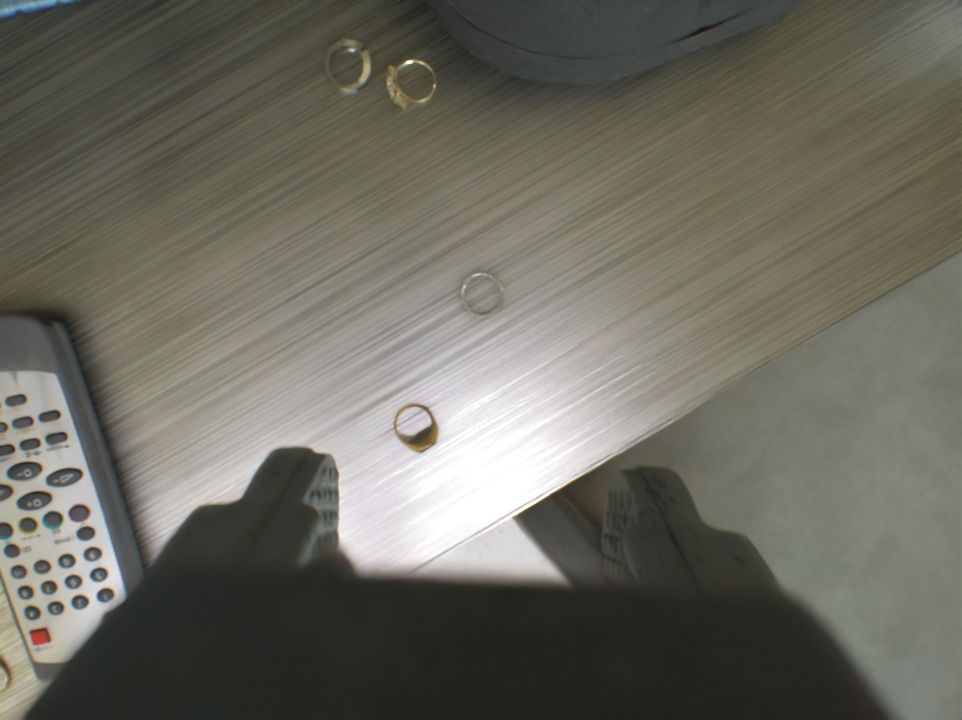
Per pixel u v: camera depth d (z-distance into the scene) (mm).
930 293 1286
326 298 332
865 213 349
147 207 321
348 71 321
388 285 334
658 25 267
